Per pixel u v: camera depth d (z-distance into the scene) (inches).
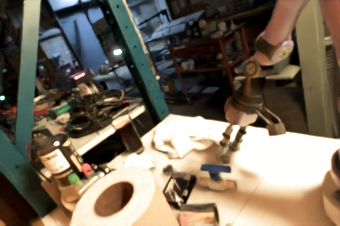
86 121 37.20
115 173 17.55
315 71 33.11
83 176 21.56
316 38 30.77
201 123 29.96
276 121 84.26
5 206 32.62
